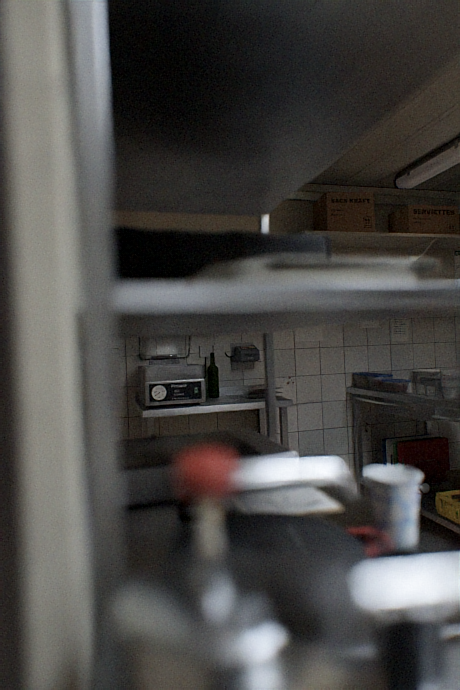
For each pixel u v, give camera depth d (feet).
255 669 0.831
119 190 3.871
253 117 2.731
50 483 1.046
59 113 1.133
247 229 10.479
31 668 1.029
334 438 10.957
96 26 1.413
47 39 1.063
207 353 10.051
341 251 11.114
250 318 2.128
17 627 0.957
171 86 2.378
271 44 2.084
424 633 1.331
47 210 1.055
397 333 11.476
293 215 10.793
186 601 0.955
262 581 0.493
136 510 3.110
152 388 8.292
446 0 1.873
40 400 1.043
